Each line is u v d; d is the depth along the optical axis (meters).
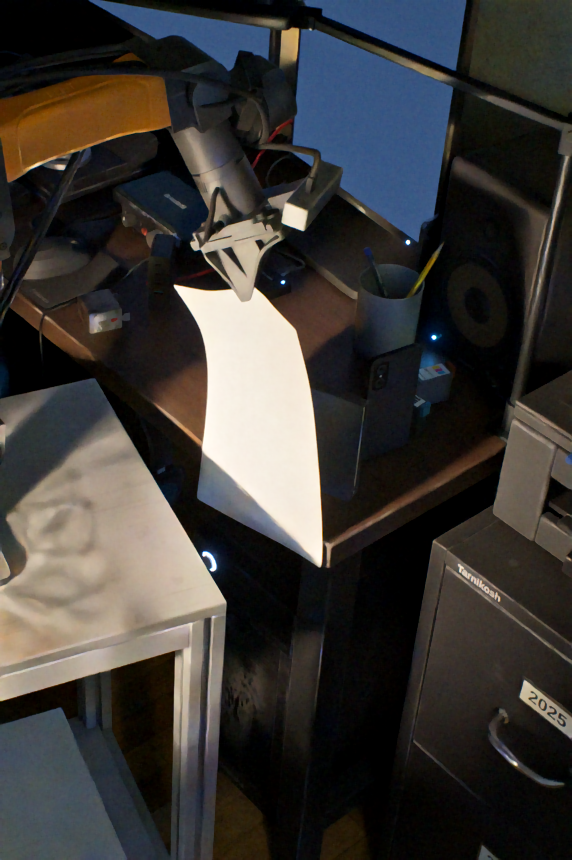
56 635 1.425
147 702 2.339
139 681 2.373
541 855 1.742
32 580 1.483
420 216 1.879
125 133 1.336
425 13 1.740
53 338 1.894
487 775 1.765
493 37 2.052
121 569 1.500
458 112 1.759
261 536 1.967
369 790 2.080
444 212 1.743
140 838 1.962
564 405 1.584
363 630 1.995
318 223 2.060
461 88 1.489
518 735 1.683
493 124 2.115
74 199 2.124
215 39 2.113
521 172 1.669
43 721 1.985
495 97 1.480
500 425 1.726
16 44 2.529
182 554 1.520
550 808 1.690
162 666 2.400
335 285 1.957
